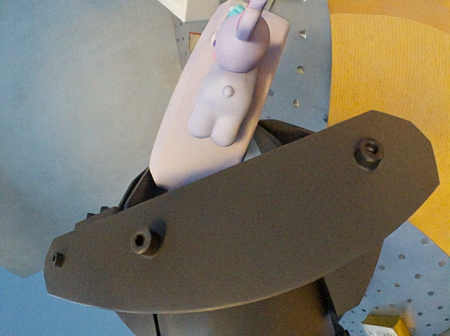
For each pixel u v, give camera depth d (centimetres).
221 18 6.6
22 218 43.8
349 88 8.0
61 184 54.0
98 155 59.6
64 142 47.1
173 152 7.5
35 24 15.0
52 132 41.8
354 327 23.0
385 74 5.4
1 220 32.9
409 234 11.2
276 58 7.3
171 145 7.5
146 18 38.9
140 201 7.4
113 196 75.1
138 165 74.1
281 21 6.9
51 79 31.9
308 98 19.3
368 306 18.6
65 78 35.4
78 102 43.4
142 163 74.8
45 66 27.7
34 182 44.0
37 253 57.0
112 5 29.2
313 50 14.8
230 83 5.3
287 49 17.8
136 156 70.9
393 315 12.0
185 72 7.4
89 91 43.9
